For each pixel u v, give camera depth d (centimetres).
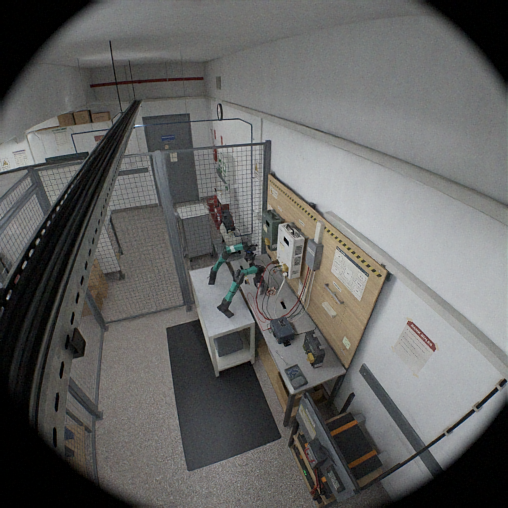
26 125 185.6
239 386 266.5
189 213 410.5
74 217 72.4
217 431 227.8
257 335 274.2
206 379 272.1
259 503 178.3
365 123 141.7
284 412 229.0
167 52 292.0
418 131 111.5
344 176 169.3
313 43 167.1
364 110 140.0
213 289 282.9
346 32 136.3
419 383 136.3
